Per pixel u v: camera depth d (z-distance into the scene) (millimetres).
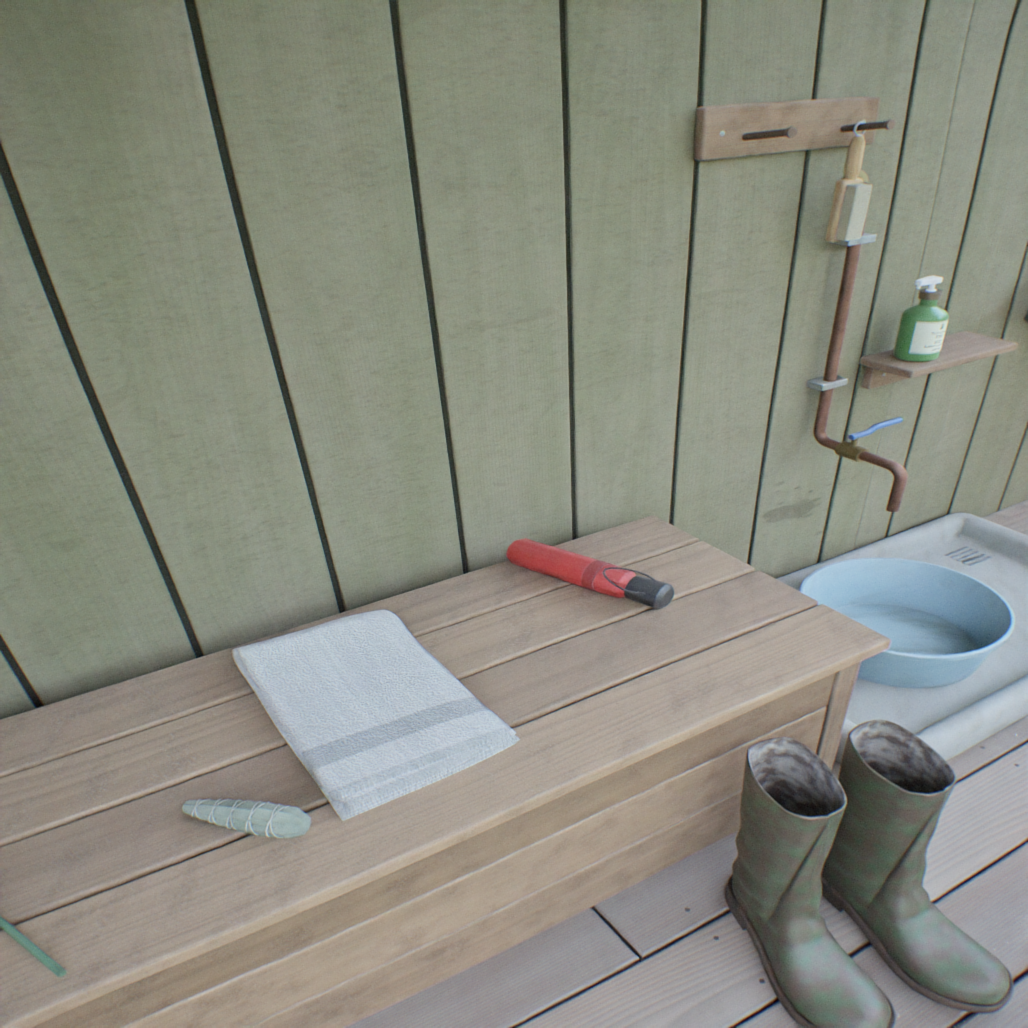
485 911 1043
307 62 898
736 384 1484
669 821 1154
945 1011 1073
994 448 2038
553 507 1426
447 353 1169
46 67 790
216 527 1139
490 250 1120
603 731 991
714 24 1102
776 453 1642
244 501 1138
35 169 831
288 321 1039
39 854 861
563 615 1194
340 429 1151
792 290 1430
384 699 1025
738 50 1139
